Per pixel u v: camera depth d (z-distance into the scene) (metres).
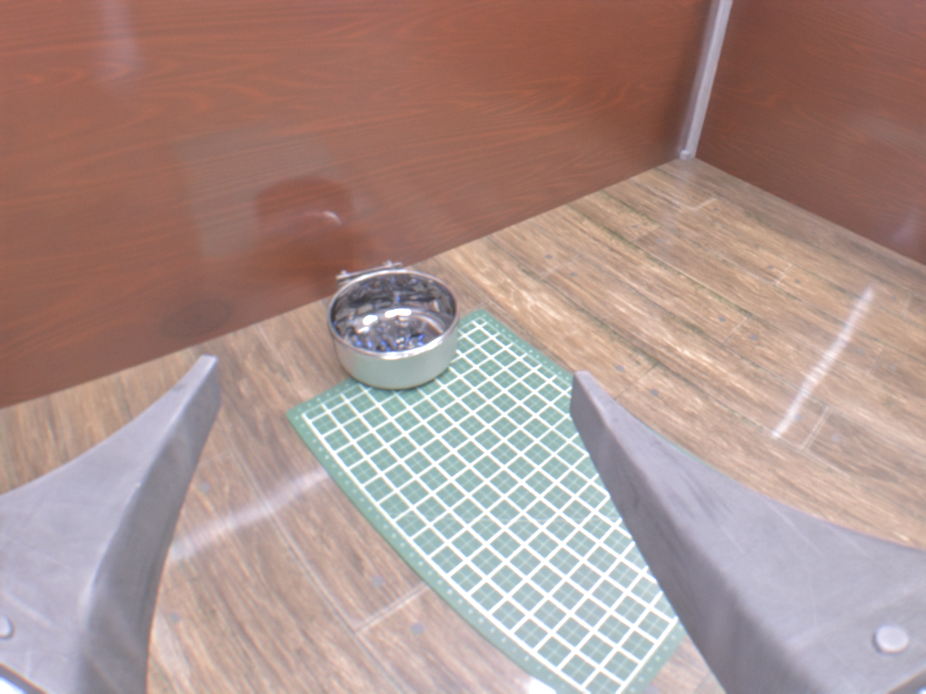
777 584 0.057
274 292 0.586
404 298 0.671
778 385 0.704
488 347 0.658
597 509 0.481
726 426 0.622
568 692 0.300
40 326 0.325
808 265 1.010
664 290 0.859
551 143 0.945
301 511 0.383
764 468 0.569
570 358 0.680
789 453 0.595
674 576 0.068
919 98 1.046
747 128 1.279
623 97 1.072
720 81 1.300
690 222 1.077
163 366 0.455
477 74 0.759
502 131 0.838
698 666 0.342
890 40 1.062
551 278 0.826
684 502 0.075
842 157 1.158
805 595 0.055
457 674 0.293
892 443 0.627
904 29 1.042
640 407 0.627
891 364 0.778
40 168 0.319
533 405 0.590
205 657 0.203
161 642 0.187
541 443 0.543
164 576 0.251
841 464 0.587
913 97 1.053
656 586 0.412
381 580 0.352
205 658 0.202
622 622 0.372
